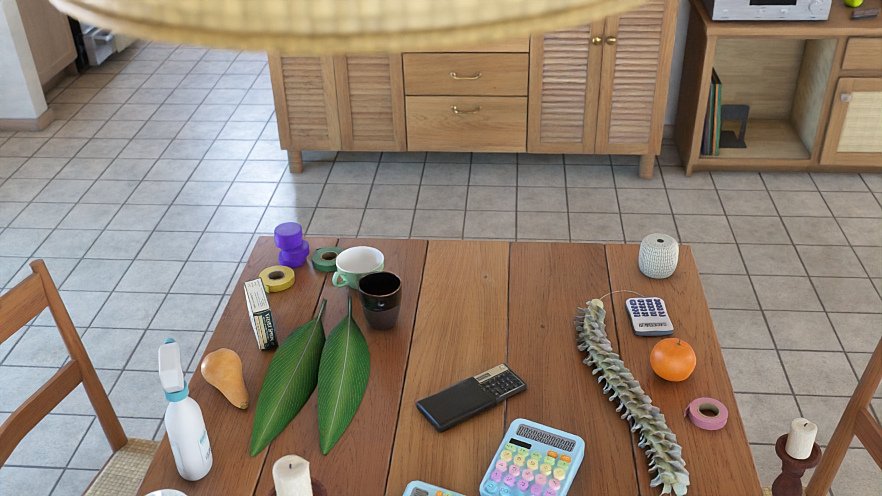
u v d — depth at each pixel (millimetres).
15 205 3590
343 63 3408
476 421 1408
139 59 4993
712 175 3622
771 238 3204
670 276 1733
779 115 3827
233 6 404
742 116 3611
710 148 3544
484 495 1265
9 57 4019
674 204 3433
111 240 3336
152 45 5185
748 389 2531
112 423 1762
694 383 1468
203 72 4789
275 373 1473
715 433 1370
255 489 1308
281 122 3575
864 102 3337
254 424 1389
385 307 1566
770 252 3127
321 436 1376
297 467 964
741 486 1279
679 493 1265
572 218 3366
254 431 1382
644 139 3482
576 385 1473
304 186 3652
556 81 3374
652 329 1575
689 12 3627
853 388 2521
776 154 3554
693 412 1389
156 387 2618
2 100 4147
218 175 3758
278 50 406
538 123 3475
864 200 3413
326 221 3405
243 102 4421
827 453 1570
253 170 3788
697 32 3461
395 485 1301
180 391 1249
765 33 3203
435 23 404
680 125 3771
